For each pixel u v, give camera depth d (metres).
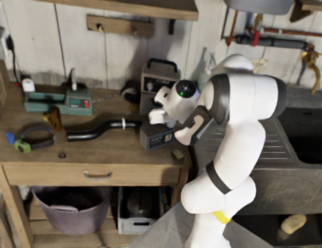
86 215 1.849
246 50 1.795
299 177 1.698
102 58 1.710
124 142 1.588
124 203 2.209
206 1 1.590
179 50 1.738
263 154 1.681
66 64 1.706
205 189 1.027
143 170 1.584
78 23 1.577
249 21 1.688
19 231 1.778
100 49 1.676
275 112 0.888
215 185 0.994
